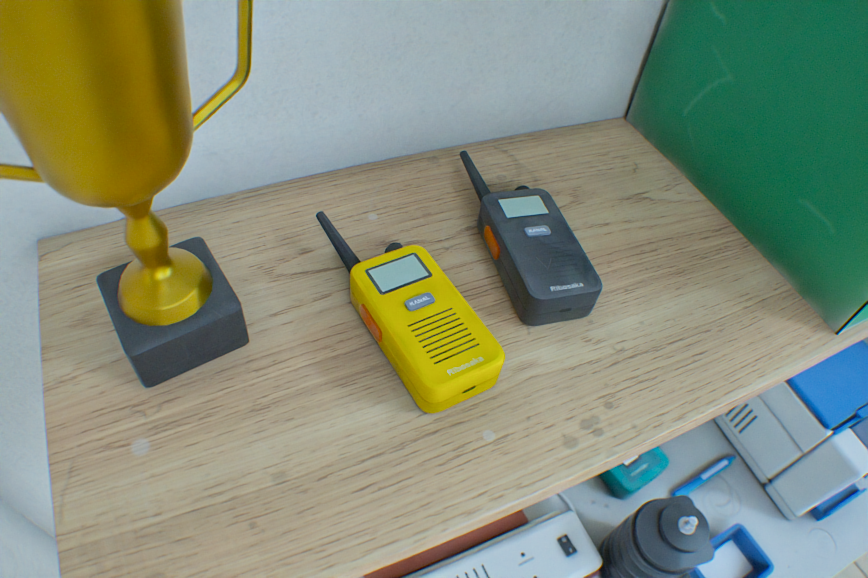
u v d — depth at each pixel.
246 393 0.344
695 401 0.368
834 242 0.400
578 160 0.519
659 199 0.496
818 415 0.788
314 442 0.329
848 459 0.757
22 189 0.371
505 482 0.324
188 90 0.244
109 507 0.291
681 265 0.447
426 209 0.458
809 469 0.821
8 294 0.427
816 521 0.891
